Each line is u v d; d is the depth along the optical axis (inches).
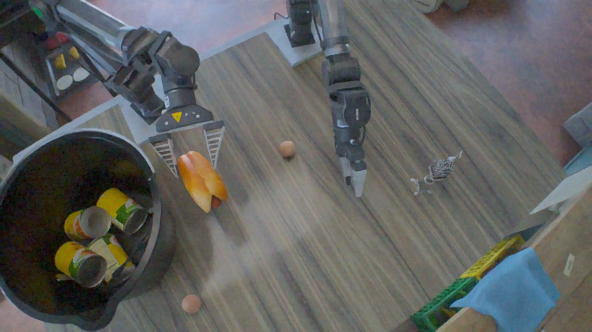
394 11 44.81
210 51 41.22
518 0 92.28
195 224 33.10
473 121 38.60
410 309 30.71
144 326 29.34
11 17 43.65
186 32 81.55
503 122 38.76
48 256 27.44
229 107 38.12
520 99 77.74
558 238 30.58
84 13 23.50
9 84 53.85
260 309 30.38
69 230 29.32
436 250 32.85
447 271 32.10
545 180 36.10
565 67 82.99
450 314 51.53
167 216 28.44
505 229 33.81
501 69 80.99
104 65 29.62
